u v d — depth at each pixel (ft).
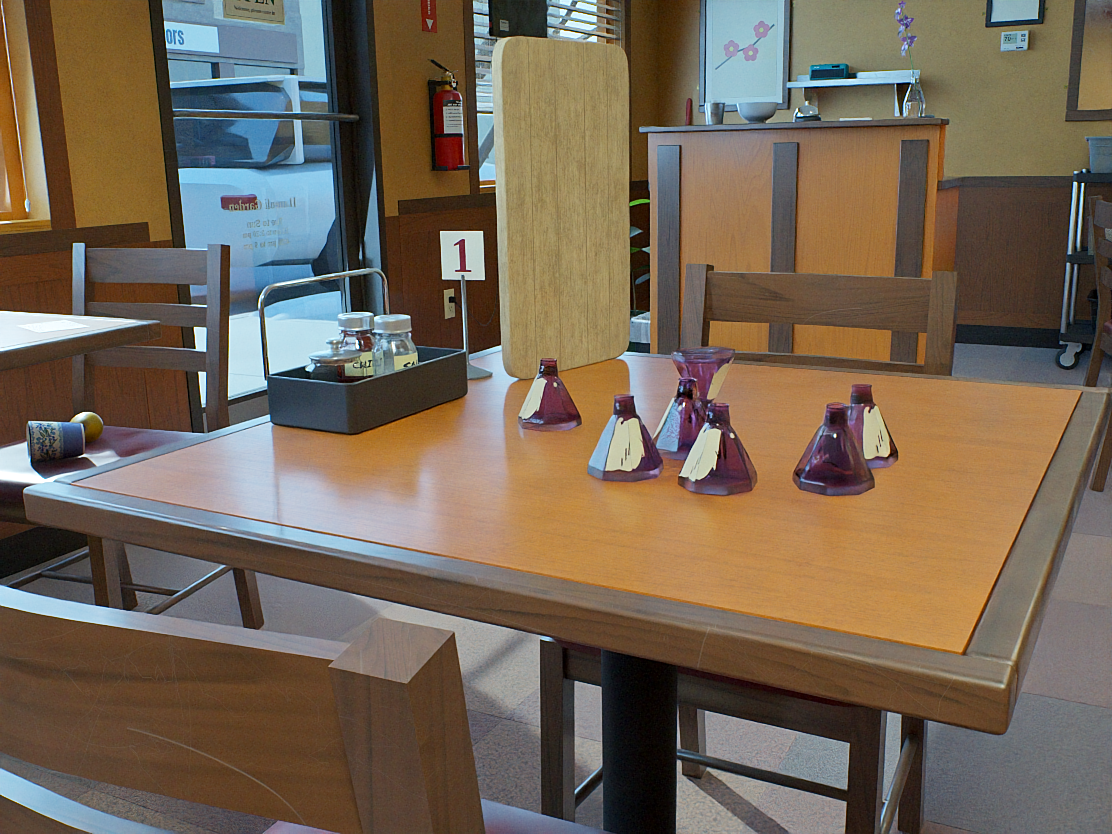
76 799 5.893
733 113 19.673
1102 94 16.927
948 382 4.005
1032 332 18.176
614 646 2.122
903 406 3.655
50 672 1.477
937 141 10.638
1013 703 1.821
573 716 4.618
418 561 2.362
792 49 18.952
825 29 18.628
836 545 2.400
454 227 14.642
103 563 6.401
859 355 11.451
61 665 1.466
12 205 9.167
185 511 2.733
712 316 5.352
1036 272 17.959
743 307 5.282
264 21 11.549
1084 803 5.647
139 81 9.862
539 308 4.213
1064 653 7.314
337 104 12.736
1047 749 6.162
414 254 13.888
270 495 2.850
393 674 1.218
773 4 18.898
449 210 14.484
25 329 5.821
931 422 3.437
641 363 4.492
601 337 4.513
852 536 2.453
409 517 2.652
